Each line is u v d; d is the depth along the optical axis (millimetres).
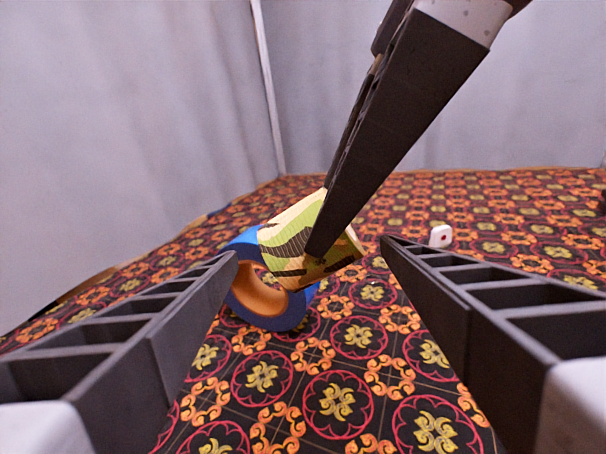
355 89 930
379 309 373
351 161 118
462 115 852
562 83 735
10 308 437
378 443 231
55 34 464
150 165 637
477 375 65
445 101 98
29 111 453
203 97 785
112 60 557
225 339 360
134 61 607
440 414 245
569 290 68
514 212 582
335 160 189
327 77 954
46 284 489
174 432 260
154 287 101
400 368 290
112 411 55
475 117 840
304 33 922
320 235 142
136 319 77
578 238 465
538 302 74
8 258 440
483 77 791
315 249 148
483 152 860
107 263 586
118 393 57
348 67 912
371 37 854
